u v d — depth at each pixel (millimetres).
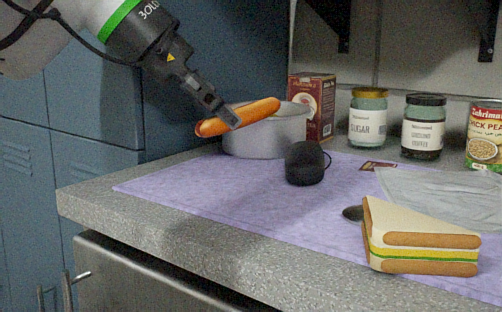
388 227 510
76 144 1012
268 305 583
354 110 957
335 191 743
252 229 618
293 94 1022
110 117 923
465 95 980
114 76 891
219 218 648
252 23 1079
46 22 696
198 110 996
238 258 554
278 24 1151
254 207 684
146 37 729
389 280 509
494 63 936
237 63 1063
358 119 954
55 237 1146
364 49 1087
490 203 694
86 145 990
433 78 1010
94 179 808
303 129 919
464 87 977
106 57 719
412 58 1027
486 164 828
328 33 1132
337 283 504
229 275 567
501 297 472
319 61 1160
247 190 747
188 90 731
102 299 747
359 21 1081
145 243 652
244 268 550
